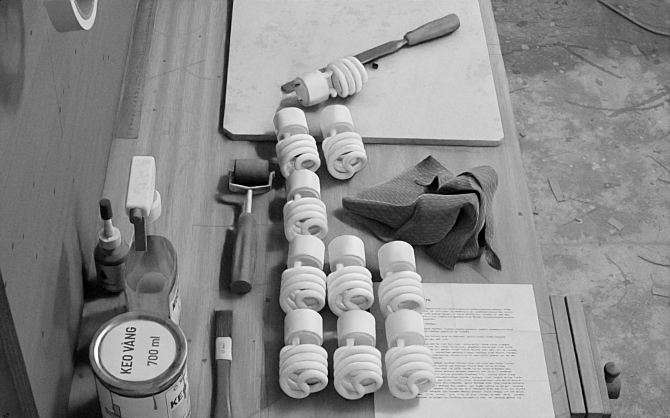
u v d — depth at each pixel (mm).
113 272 1353
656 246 2645
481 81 1683
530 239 1480
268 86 1651
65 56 1211
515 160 1584
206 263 1425
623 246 2640
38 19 1067
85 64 1339
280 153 1512
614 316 2491
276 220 1483
